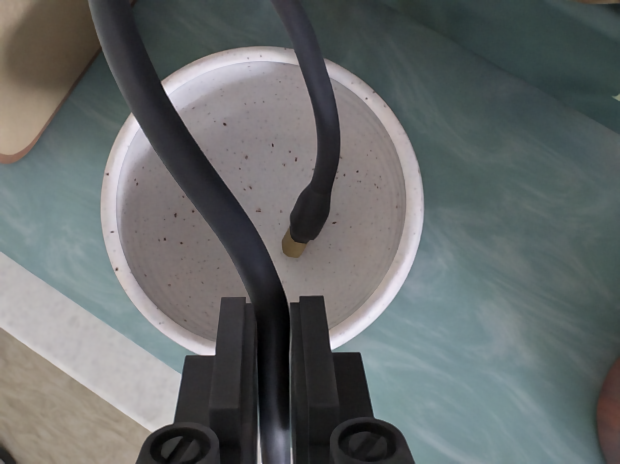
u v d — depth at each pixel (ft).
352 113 0.729
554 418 0.838
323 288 0.812
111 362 0.875
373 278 0.738
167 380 0.870
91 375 0.874
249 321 0.471
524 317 0.851
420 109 0.879
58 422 3.699
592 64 0.726
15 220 0.886
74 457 3.679
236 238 0.427
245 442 0.397
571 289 0.852
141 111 0.395
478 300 0.855
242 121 0.797
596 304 0.849
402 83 0.883
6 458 3.634
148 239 0.742
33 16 0.729
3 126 0.802
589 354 0.844
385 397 0.848
